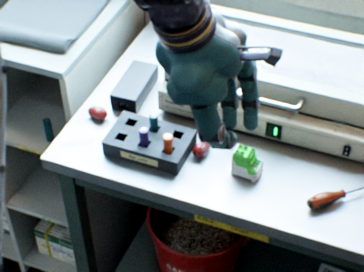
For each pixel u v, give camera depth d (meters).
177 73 0.927
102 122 1.382
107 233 1.881
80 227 1.453
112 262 1.983
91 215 1.736
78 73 1.458
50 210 1.815
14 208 1.834
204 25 0.881
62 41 1.434
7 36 1.466
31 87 1.791
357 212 1.196
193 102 0.956
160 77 1.490
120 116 1.343
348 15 1.512
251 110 1.101
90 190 1.688
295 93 1.275
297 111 1.329
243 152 1.233
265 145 1.326
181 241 1.719
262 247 1.889
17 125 1.679
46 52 1.445
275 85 1.281
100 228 1.820
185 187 1.245
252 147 1.322
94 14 1.539
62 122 1.686
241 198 1.223
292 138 1.303
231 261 1.681
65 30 1.493
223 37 0.927
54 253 2.000
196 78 0.921
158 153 1.264
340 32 1.400
